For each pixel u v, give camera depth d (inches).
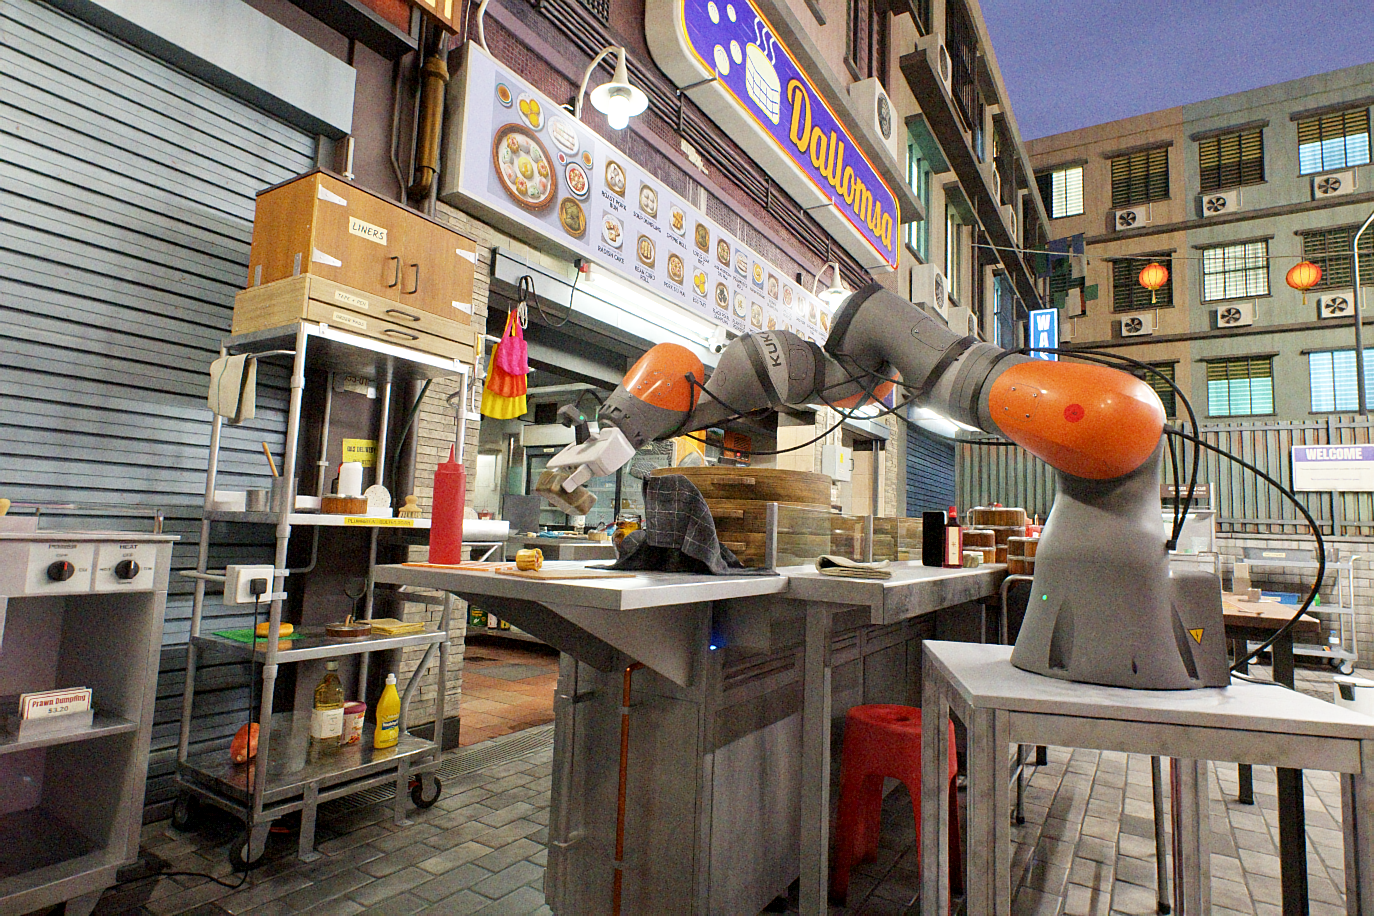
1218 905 76.54
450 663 118.65
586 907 61.51
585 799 62.77
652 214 161.28
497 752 117.48
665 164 176.05
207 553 86.98
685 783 57.74
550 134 134.07
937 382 47.34
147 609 64.65
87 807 66.78
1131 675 37.34
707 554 51.52
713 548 51.93
